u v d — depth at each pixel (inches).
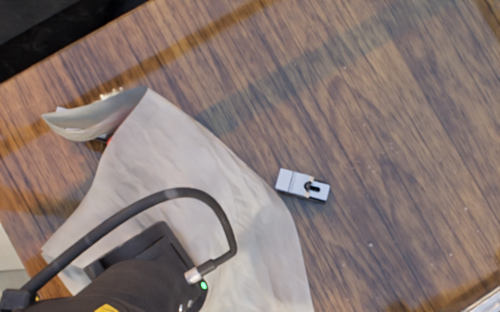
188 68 21.80
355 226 21.47
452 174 21.53
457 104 21.65
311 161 21.60
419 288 21.34
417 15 21.81
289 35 21.82
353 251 21.43
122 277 10.95
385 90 21.69
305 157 21.61
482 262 21.37
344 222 21.48
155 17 21.90
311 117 21.67
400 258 21.40
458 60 21.72
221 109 21.72
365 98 21.69
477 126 21.60
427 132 21.61
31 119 21.76
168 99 21.75
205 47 21.83
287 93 21.72
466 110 21.63
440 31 21.78
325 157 21.60
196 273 13.86
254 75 21.76
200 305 14.68
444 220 21.45
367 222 21.47
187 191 10.34
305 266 21.42
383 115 21.65
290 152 21.62
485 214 21.45
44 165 21.68
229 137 21.67
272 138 21.65
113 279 10.75
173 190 10.02
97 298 9.08
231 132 21.67
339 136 21.63
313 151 21.61
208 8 21.90
